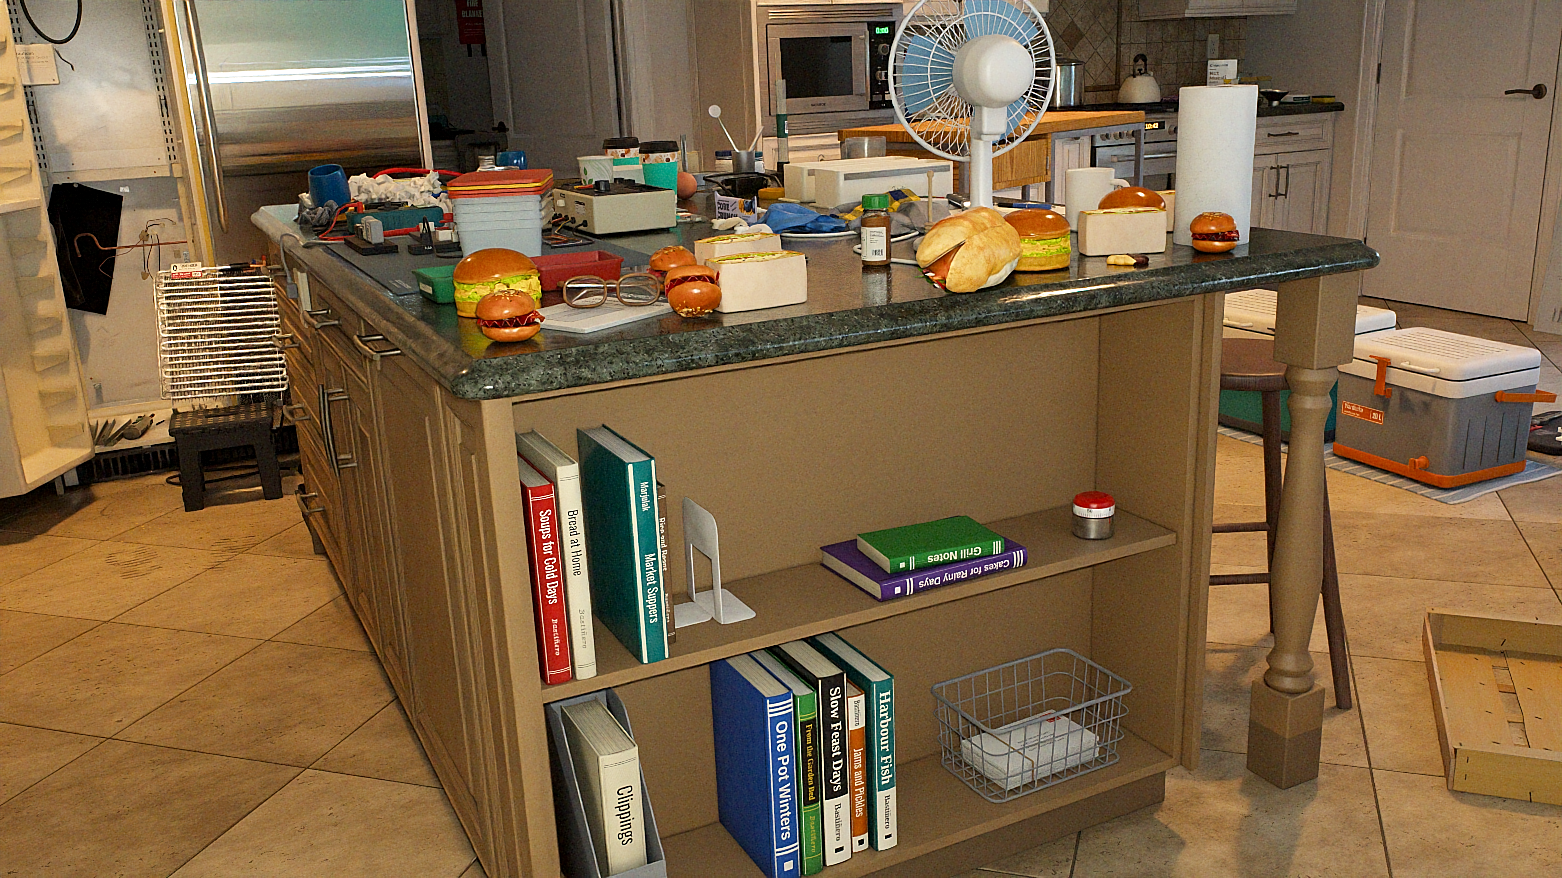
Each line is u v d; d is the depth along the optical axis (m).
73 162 4.312
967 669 2.109
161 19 4.068
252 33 4.014
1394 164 6.064
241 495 3.991
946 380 1.957
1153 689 2.094
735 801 1.880
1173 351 1.928
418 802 2.263
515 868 1.682
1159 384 1.966
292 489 4.029
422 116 4.295
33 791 2.350
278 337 3.059
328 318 2.528
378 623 2.526
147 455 4.455
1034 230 1.784
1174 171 5.866
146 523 3.771
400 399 1.884
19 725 2.601
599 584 1.728
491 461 1.431
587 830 1.677
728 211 2.428
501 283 1.622
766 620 1.732
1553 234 5.387
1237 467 3.868
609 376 1.437
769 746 1.737
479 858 1.905
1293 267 1.876
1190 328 1.889
